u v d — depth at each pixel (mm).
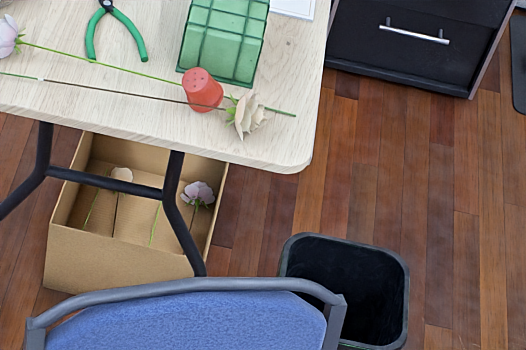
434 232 2696
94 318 1418
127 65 1783
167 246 2516
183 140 1702
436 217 2728
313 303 2251
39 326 1415
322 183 2730
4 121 2668
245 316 1470
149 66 1790
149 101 1741
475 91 2972
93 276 2341
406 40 2903
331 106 2908
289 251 2106
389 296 2165
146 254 2267
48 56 1763
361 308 2238
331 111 2896
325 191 2715
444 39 2839
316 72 1854
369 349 1995
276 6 1935
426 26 2865
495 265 2665
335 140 2832
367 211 2699
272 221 2624
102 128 1695
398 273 2136
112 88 1744
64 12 1834
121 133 1698
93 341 1430
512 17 3281
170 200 2062
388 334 2107
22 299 2362
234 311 1460
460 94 2986
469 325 2536
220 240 2560
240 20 1768
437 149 2879
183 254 2487
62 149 2646
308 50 1885
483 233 2723
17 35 1734
